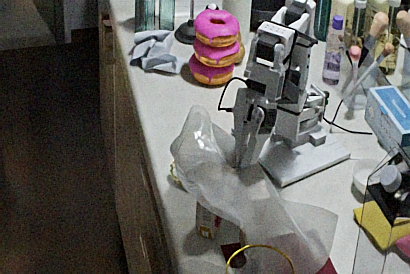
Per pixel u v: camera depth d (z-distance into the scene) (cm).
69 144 274.2
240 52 158.1
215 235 114.8
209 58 148.2
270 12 168.5
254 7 178.9
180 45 165.6
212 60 148.3
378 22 145.7
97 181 257.7
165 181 126.3
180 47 164.8
